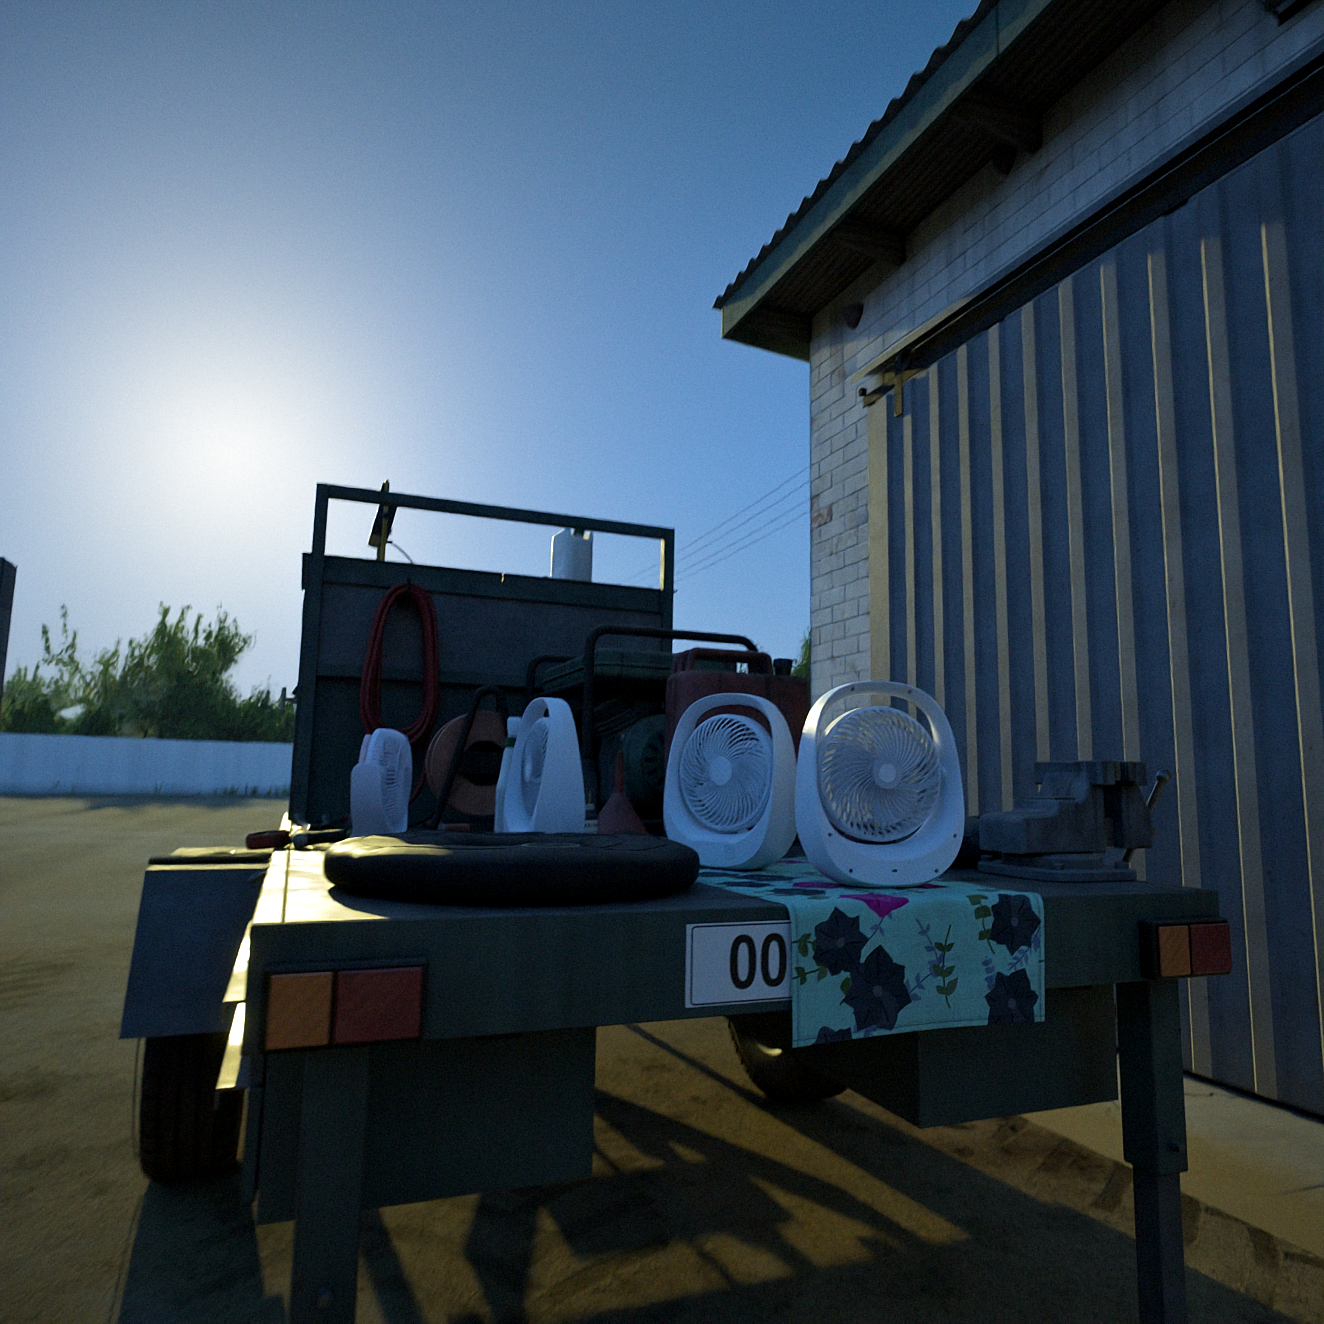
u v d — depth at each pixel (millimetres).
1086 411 3425
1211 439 2937
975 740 3841
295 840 1748
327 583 2900
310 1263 870
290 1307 863
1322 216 2655
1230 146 3056
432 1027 912
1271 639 2711
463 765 2498
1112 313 3320
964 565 3980
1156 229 3167
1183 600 2972
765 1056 2627
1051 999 1416
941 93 3767
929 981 1128
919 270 4625
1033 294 3751
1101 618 3296
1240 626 2785
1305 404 2659
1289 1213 1954
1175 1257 1268
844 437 5179
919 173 4302
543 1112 1112
